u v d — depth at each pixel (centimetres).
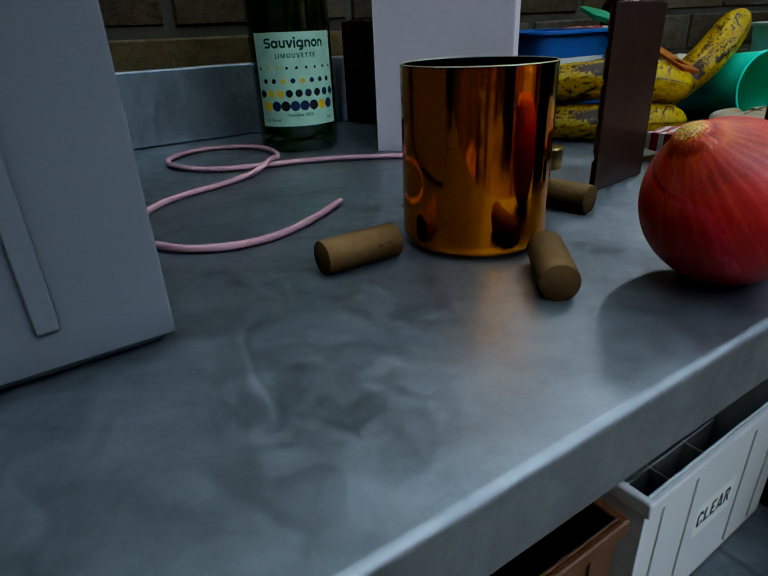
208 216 37.7
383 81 52.2
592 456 17.1
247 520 14.1
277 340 22.3
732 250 21.6
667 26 107.3
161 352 21.8
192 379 20.0
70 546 13.6
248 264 29.7
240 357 21.2
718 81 60.4
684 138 21.5
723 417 92.0
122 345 21.2
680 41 111.4
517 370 19.7
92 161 18.6
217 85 63.0
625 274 26.7
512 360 20.3
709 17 113.9
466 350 21.1
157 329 21.9
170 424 17.7
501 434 16.7
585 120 53.7
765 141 20.8
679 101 60.4
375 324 23.2
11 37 16.3
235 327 23.4
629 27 35.9
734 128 21.2
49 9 16.6
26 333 19.1
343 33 68.1
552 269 23.8
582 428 16.9
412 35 49.6
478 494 14.7
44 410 18.7
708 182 21.1
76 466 16.2
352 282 27.1
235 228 35.2
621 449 18.2
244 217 37.2
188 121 62.5
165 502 14.8
